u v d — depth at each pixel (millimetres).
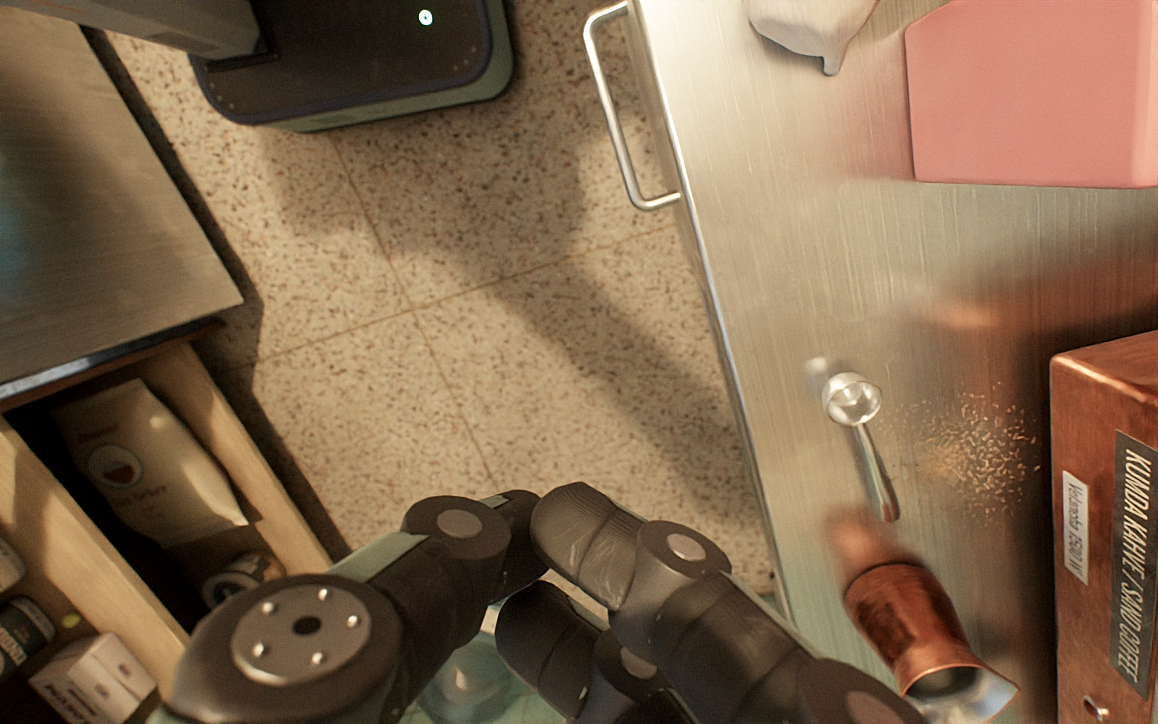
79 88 977
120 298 938
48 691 966
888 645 325
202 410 1263
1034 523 337
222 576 1323
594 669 105
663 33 248
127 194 1007
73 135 942
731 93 255
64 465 1293
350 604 74
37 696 1126
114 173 994
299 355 1343
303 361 1349
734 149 265
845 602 369
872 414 297
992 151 201
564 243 1182
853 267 283
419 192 1161
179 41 732
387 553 92
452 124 1102
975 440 317
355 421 1408
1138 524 244
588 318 1246
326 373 1357
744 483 1392
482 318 1266
